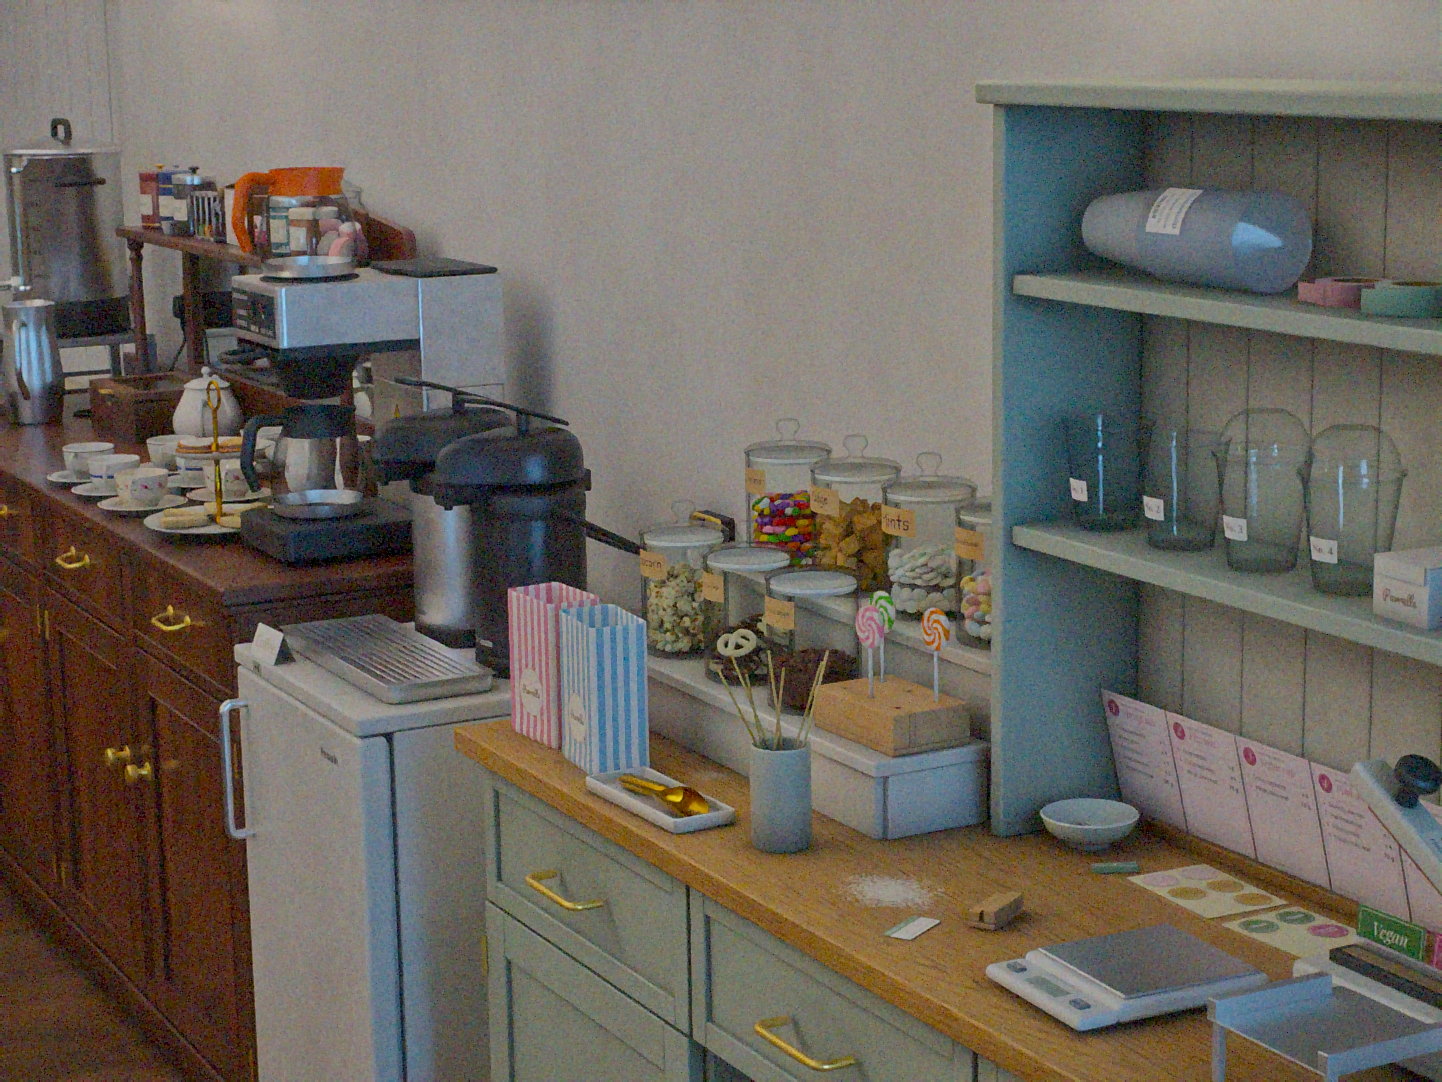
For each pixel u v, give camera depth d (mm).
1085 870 2662
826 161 3362
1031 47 2955
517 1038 3232
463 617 3777
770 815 2724
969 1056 2324
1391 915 2351
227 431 5027
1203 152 2635
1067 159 2672
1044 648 2755
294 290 3906
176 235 5180
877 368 3307
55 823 4939
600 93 3896
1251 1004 2132
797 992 2600
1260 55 2624
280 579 3899
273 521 4046
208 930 4180
